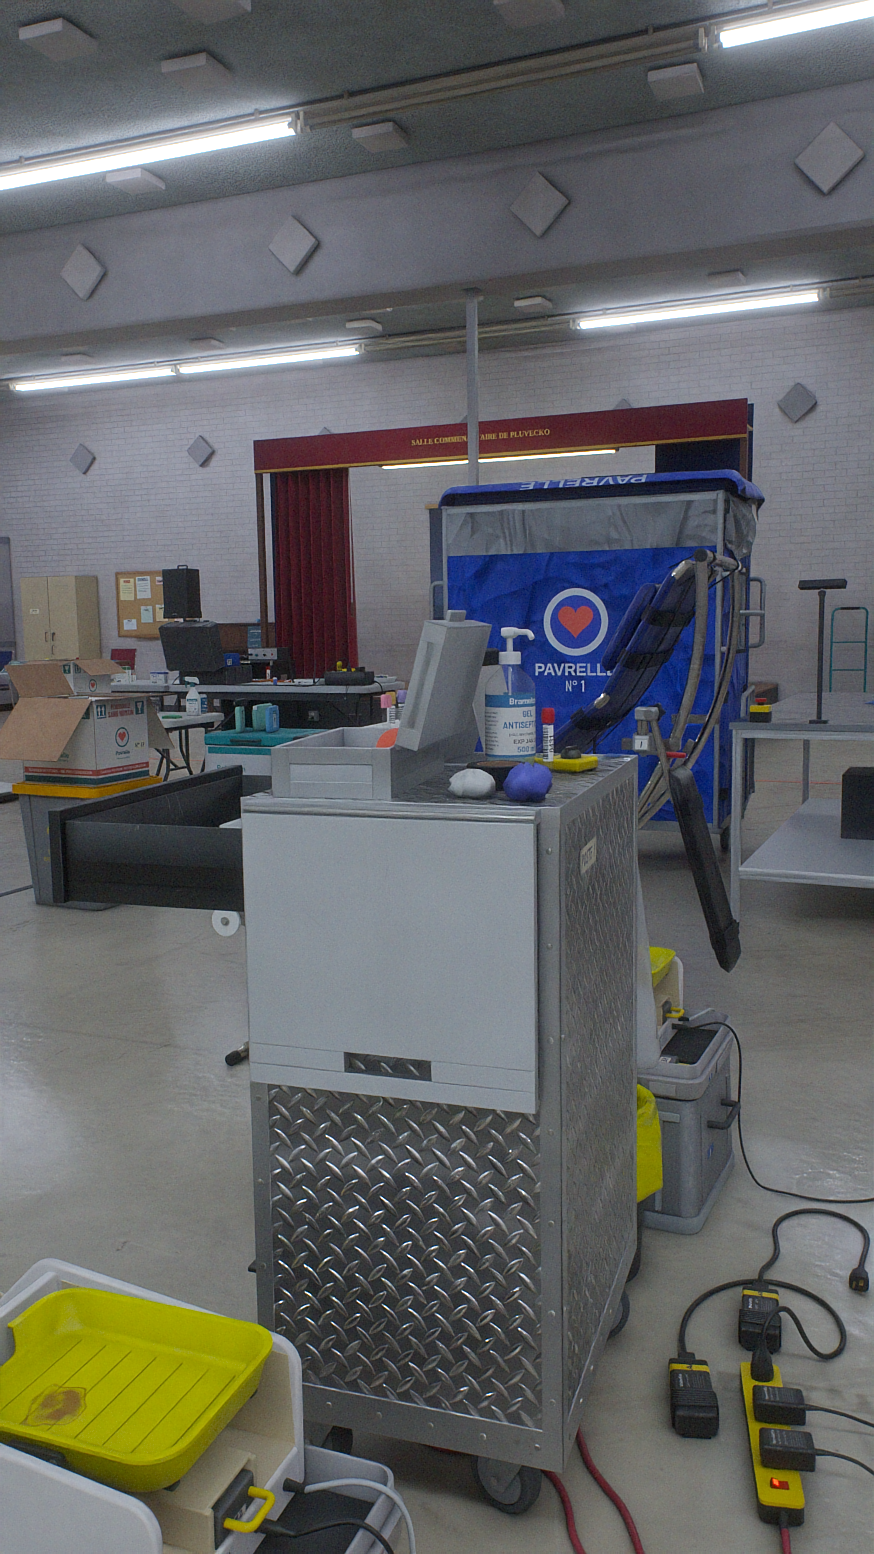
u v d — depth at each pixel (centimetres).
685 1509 160.3
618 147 774.1
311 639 1286.8
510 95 723.9
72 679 770.0
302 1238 156.4
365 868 143.3
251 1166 261.3
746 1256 222.0
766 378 1276.3
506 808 139.5
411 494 1448.3
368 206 844.3
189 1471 114.0
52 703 492.9
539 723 567.6
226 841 155.5
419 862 141.1
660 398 1321.2
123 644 1637.7
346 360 1436.3
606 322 1210.9
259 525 1280.2
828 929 450.3
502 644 570.1
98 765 490.5
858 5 600.6
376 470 1462.5
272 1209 157.3
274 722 733.2
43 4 614.4
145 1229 235.3
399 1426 154.9
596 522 545.3
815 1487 164.1
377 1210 152.5
